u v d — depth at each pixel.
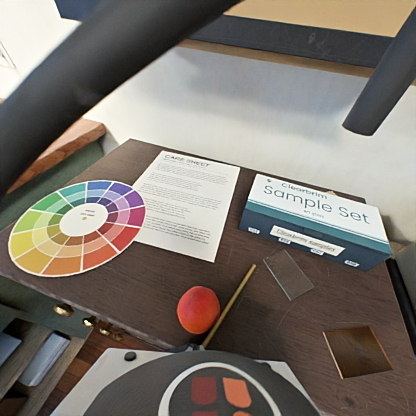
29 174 0.434
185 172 0.483
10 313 0.500
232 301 0.279
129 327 0.253
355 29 0.196
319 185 0.508
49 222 0.350
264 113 0.426
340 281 0.321
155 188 0.434
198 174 0.482
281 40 0.206
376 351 0.258
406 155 0.396
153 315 0.265
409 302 0.357
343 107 0.373
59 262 0.302
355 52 0.195
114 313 0.263
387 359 0.253
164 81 0.445
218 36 0.221
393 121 0.364
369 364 0.247
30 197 0.483
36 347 0.652
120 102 0.521
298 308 0.287
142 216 0.376
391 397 0.227
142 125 0.551
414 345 0.319
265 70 0.371
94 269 0.301
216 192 0.442
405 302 0.358
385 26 0.188
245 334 0.258
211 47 0.242
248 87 0.400
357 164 0.440
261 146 0.482
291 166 0.495
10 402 0.664
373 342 0.264
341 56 0.201
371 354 0.255
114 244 0.330
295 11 0.200
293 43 0.205
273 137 0.457
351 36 0.189
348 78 0.341
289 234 0.338
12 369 0.611
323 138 0.424
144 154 0.523
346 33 0.188
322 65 0.221
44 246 0.318
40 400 0.731
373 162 0.426
